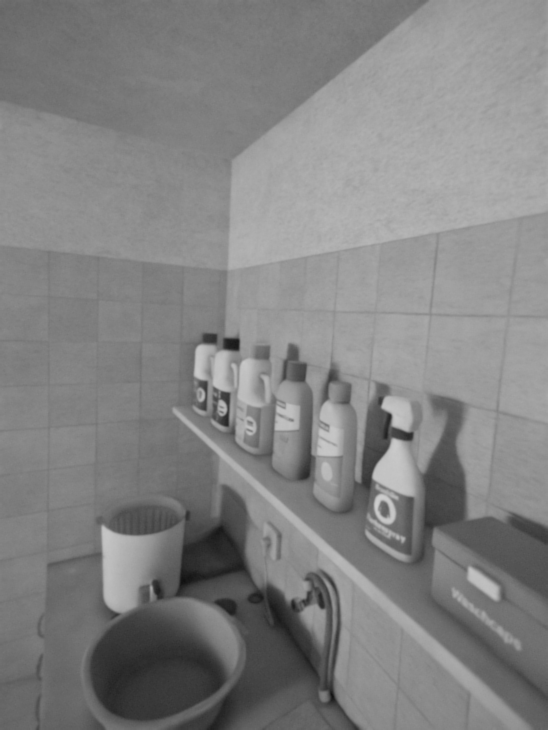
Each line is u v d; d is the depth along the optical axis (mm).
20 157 1325
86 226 1432
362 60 956
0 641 1462
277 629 1245
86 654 970
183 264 1602
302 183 1183
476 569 496
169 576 1292
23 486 1434
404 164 840
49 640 1167
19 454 1417
